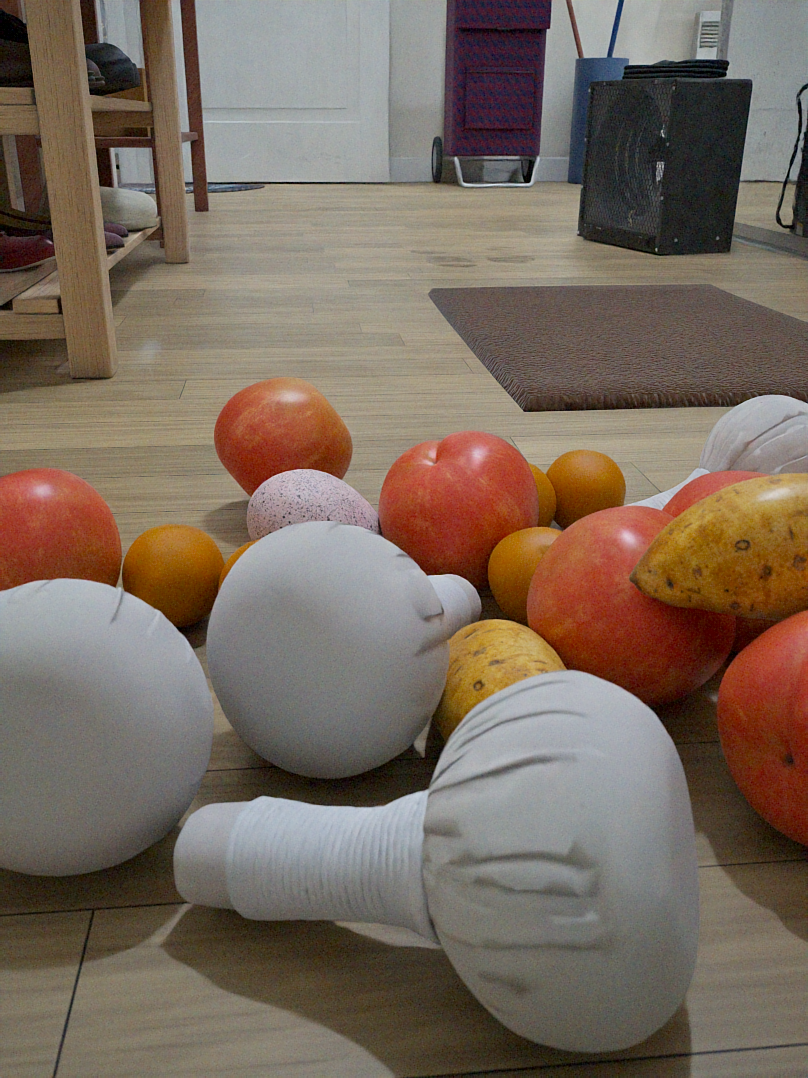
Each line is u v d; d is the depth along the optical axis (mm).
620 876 224
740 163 1818
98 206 917
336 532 359
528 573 456
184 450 752
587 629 384
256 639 355
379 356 1051
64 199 892
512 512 489
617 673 385
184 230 1702
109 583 463
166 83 1612
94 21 2480
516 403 879
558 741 238
